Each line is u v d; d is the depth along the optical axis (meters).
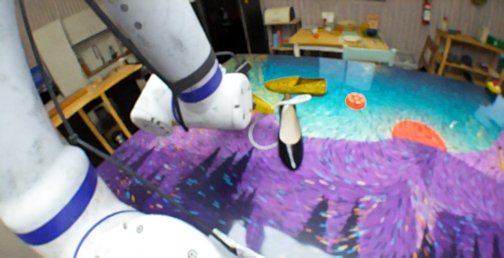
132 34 0.165
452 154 0.283
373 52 0.946
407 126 0.437
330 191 0.376
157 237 0.123
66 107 1.333
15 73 0.096
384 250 0.215
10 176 0.082
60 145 0.157
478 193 0.156
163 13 0.155
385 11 1.440
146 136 0.745
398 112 0.498
